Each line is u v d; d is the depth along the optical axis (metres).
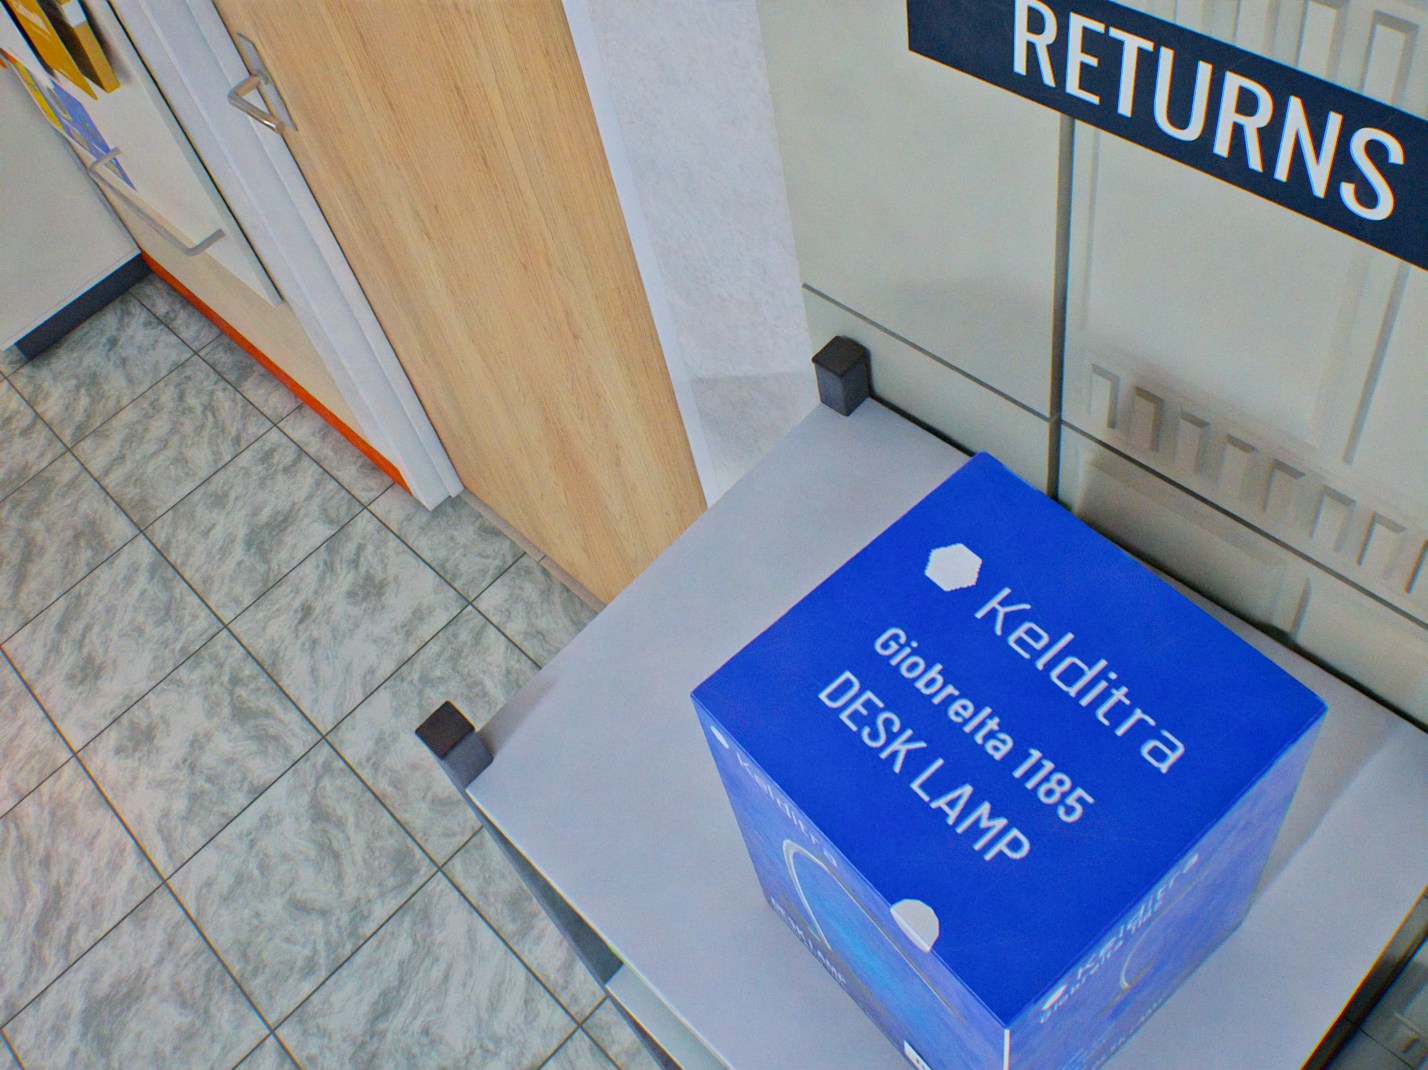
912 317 0.841
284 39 1.682
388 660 2.407
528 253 1.531
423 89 1.447
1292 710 0.496
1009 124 0.662
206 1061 2.020
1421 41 0.473
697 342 1.137
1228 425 0.689
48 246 3.022
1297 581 0.731
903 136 0.730
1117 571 0.547
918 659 0.542
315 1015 2.032
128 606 2.617
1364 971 0.642
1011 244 0.722
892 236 0.800
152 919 2.189
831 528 0.872
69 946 2.188
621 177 1.042
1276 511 0.699
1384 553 0.656
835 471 0.900
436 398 2.318
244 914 2.161
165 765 2.370
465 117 1.410
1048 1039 0.509
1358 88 0.506
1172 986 0.643
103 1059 2.053
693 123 0.908
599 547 2.148
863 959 0.595
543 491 2.184
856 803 0.510
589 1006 1.955
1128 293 0.676
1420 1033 0.947
